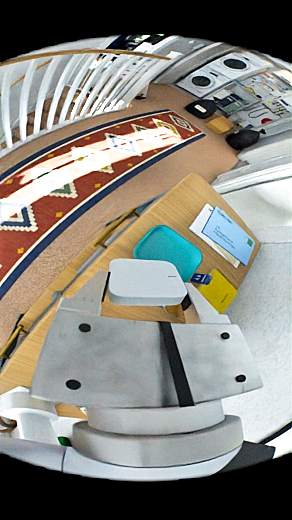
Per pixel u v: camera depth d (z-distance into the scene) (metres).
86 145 0.992
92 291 0.118
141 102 1.152
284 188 0.962
